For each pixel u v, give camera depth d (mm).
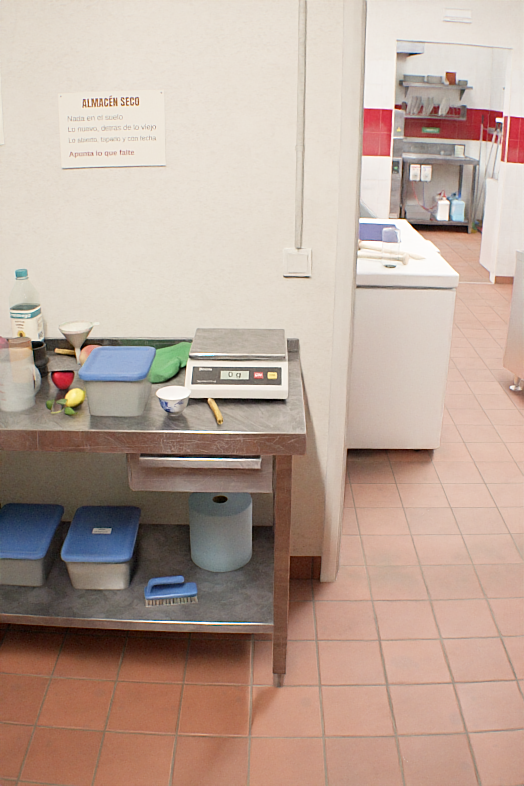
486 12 5481
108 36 1858
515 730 1899
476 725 1926
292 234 2081
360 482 3192
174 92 1922
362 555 2696
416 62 8402
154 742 1880
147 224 2072
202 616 2004
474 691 2050
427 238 8251
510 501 3039
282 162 1998
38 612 1995
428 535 2814
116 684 2078
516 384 4154
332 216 2058
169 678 2109
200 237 2086
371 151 5977
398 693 2054
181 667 2154
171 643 2251
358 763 1819
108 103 1927
